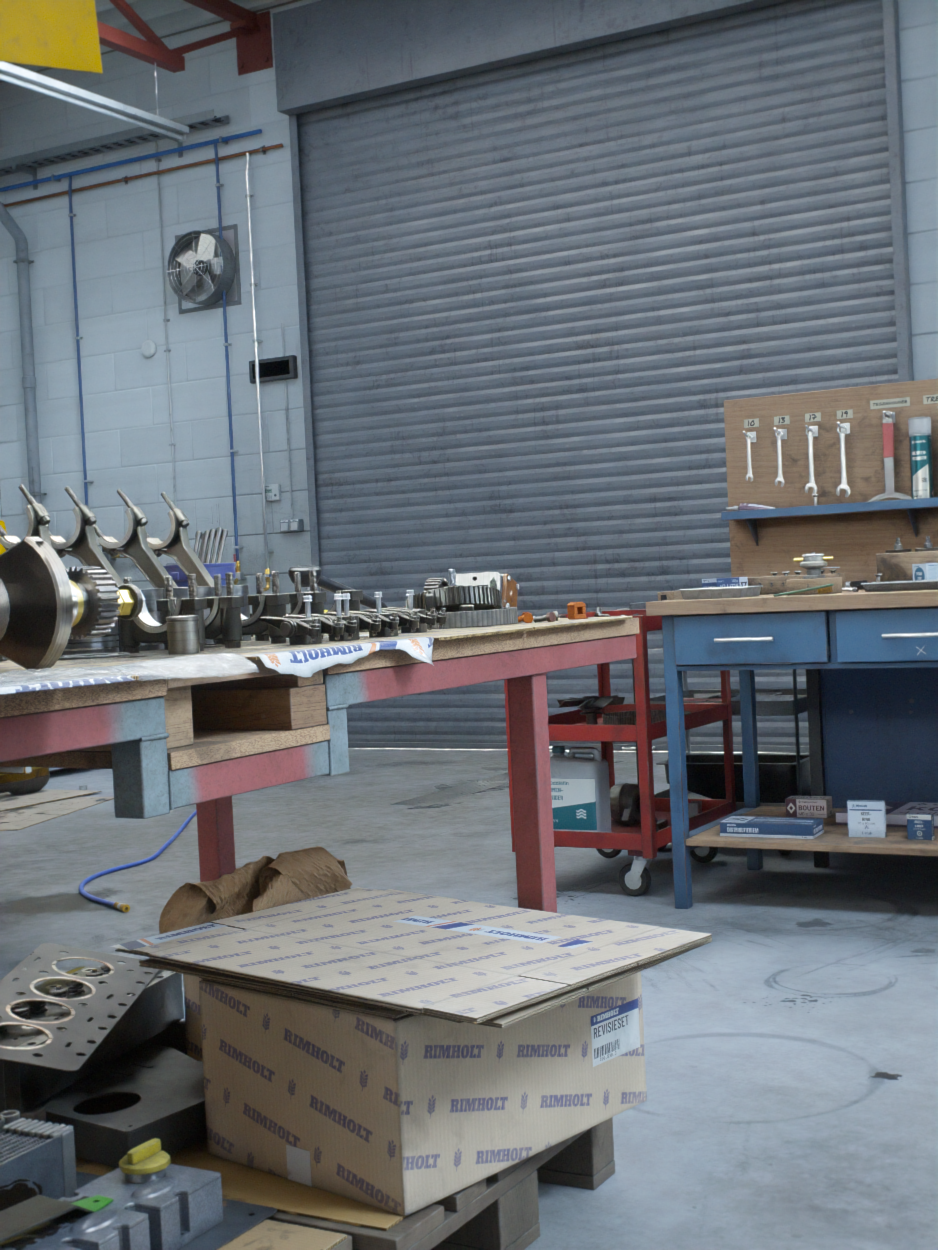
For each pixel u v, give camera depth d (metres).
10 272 10.790
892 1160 2.547
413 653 2.204
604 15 8.348
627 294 8.528
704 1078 3.004
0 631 1.681
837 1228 2.297
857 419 4.852
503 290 8.901
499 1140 2.181
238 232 9.834
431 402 9.146
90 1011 2.466
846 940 4.048
